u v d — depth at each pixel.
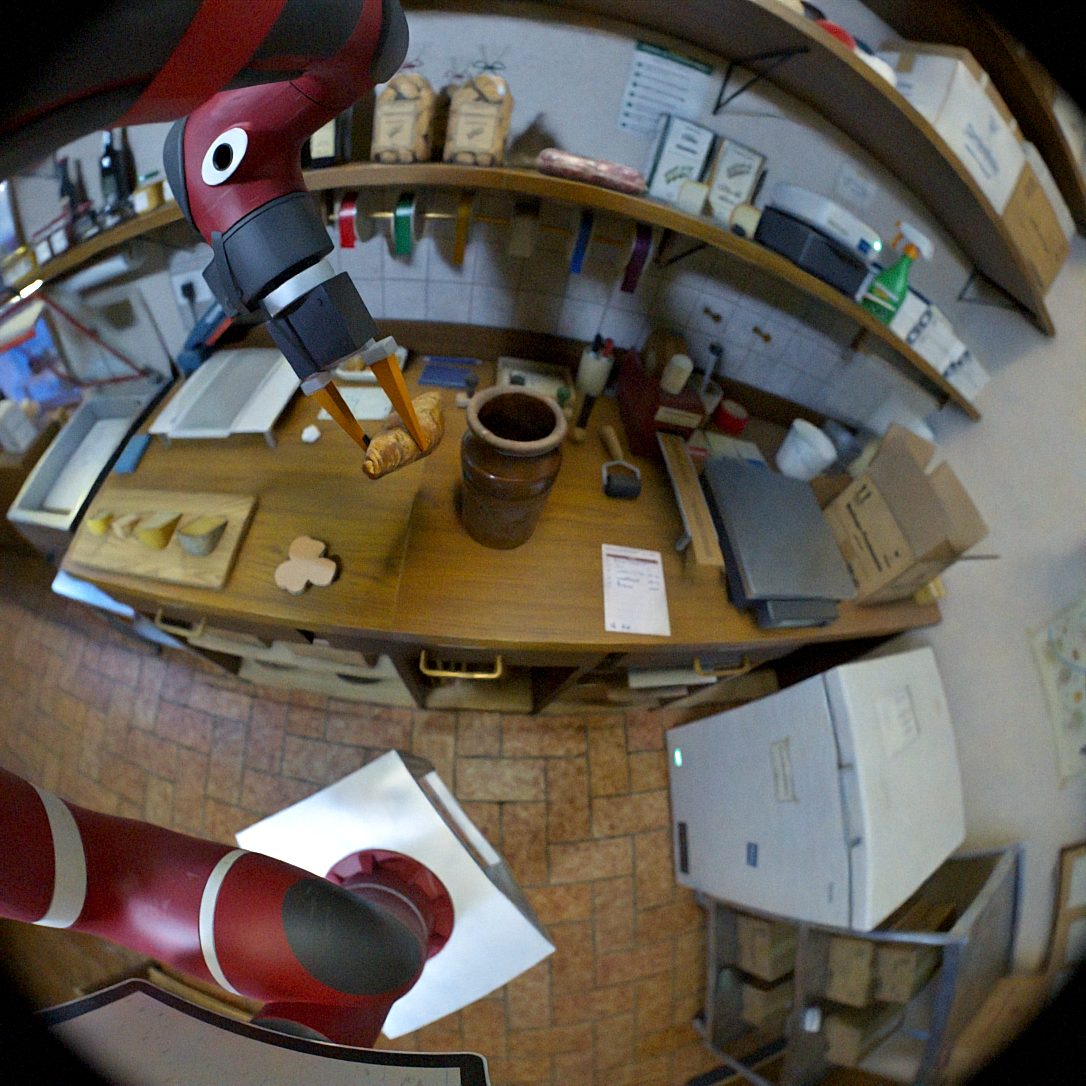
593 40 0.278
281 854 0.379
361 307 0.241
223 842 0.764
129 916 0.071
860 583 0.651
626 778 1.203
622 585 0.586
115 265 0.340
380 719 1.172
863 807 0.453
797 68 0.190
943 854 0.359
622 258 0.539
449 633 0.495
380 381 0.275
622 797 1.162
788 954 0.574
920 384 0.796
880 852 0.389
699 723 1.094
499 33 0.266
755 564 0.566
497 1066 0.462
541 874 0.969
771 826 0.676
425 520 0.586
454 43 0.276
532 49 0.298
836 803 0.522
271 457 0.596
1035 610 0.405
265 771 0.962
